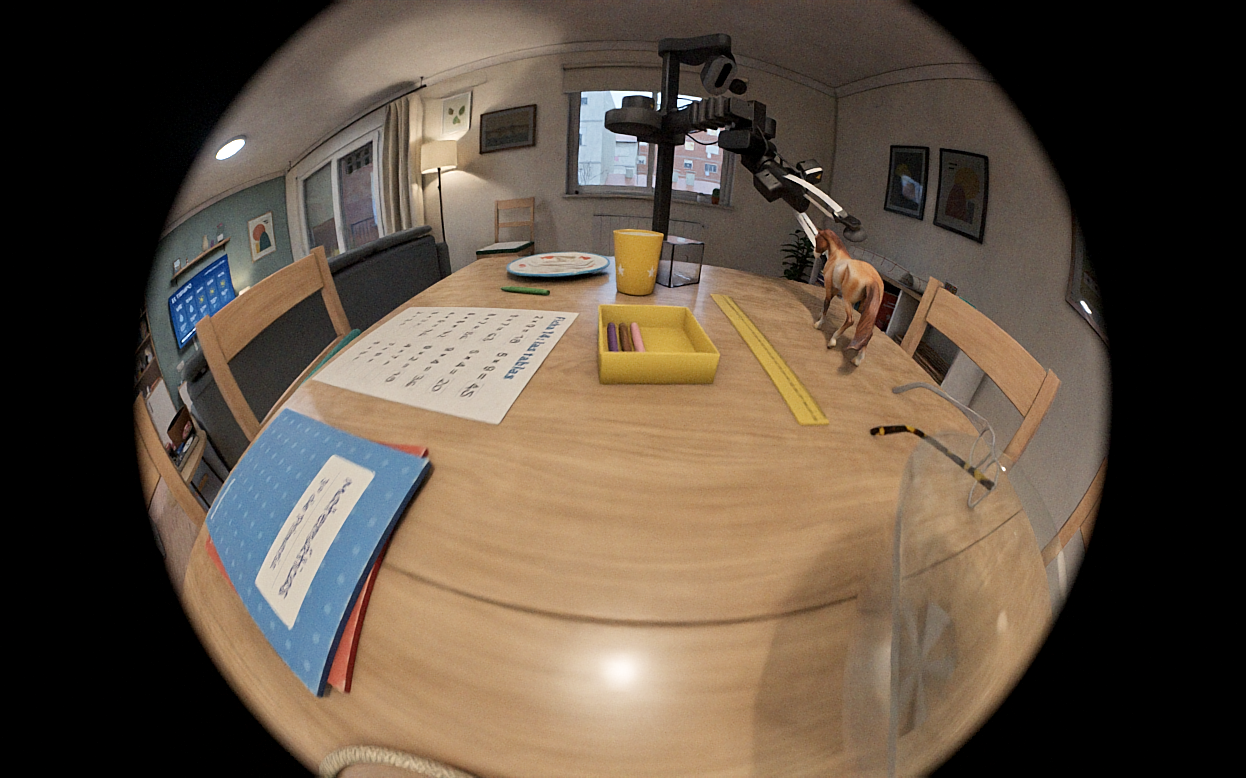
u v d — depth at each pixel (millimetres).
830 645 90
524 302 408
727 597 120
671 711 76
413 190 2040
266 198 1400
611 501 166
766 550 140
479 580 120
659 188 694
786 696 74
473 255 2710
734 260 2623
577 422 217
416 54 866
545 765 51
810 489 172
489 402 228
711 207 2343
